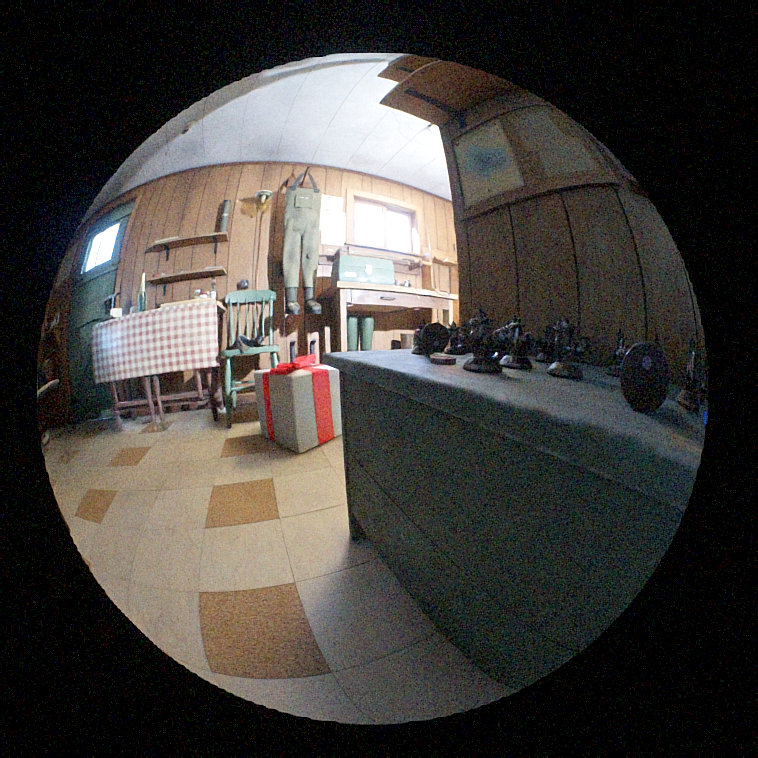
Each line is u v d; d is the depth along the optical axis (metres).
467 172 0.418
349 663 0.206
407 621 0.297
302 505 0.651
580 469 0.094
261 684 0.113
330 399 1.087
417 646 0.239
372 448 0.350
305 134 1.065
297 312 1.419
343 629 0.281
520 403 0.105
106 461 0.641
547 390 0.127
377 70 0.384
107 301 0.965
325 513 0.621
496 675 0.093
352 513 0.503
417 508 0.252
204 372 1.544
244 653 0.180
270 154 1.232
